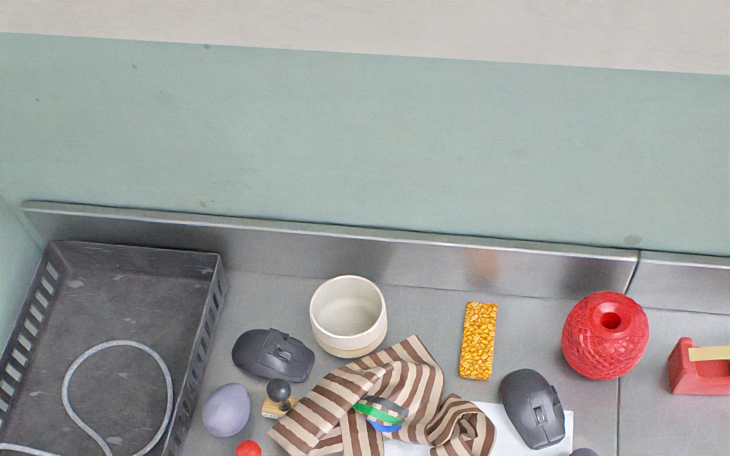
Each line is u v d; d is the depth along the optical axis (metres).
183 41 0.759
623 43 0.695
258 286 1.060
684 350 0.926
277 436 0.927
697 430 0.940
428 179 0.890
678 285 0.965
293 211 0.976
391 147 0.851
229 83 0.800
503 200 0.905
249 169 0.916
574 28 0.688
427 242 0.956
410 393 0.931
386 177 0.896
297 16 0.716
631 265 0.941
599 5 0.665
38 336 1.022
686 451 0.929
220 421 0.916
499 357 0.996
